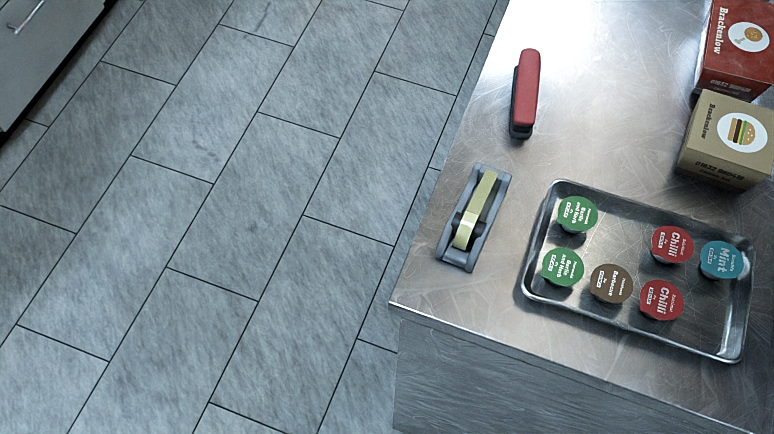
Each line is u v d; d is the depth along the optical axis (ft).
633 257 3.184
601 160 3.446
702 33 3.802
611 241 3.223
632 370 2.929
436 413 4.596
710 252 3.073
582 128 3.542
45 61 6.879
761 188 3.370
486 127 3.543
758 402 2.867
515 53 3.786
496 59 3.765
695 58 3.771
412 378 4.047
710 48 3.505
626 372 2.925
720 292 3.101
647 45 3.816
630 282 3.001
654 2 3.975
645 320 3.035
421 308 3.061
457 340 3.161
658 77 3.706
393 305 3.077
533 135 3.519
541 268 3.155
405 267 3.158
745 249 3.145
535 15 3.924
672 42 3.827
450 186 3.370
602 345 2.982
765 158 3.159
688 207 3.317
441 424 4.831
